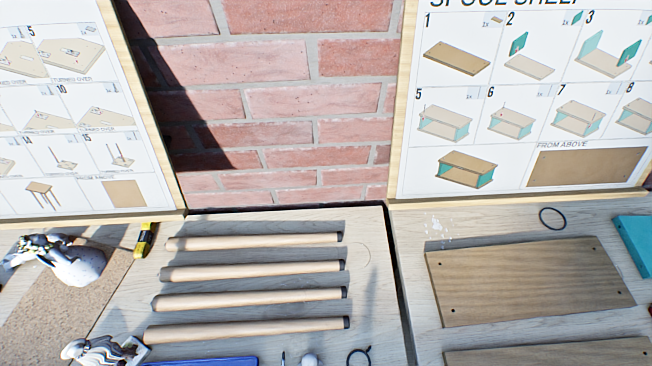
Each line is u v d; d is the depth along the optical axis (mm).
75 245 641
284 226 735
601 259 675
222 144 569
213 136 549
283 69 440
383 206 820
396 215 753
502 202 498
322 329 596
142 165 438
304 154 610
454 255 679
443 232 729
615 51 385
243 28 384
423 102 410
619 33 373
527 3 350
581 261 672
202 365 575
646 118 442
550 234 727
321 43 411
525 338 605
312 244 711
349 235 724
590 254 681
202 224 737
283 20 379
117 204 474
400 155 455
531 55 383
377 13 379
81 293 645
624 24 368
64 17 331
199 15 367
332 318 603
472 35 366
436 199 496
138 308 632
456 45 371
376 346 597
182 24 375
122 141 416
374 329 613
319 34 401
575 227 737
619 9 358
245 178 669
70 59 355
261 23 381
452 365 564
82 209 475
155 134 414
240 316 625
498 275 655
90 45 348
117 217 473
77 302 635
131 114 396
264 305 637
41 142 410
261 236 690
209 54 412
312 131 557
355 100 498
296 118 529
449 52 375
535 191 507
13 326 608
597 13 359
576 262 671
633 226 715
